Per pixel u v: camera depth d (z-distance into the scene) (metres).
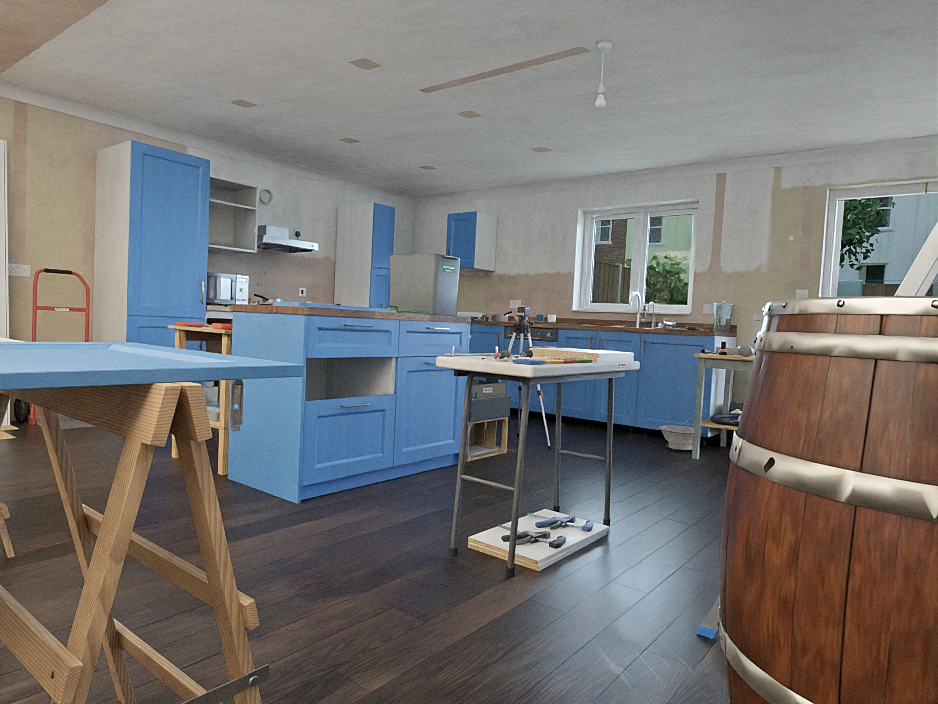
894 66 3.324
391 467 3.364
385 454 3.276
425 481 3.369
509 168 5.889
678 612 1.936
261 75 3.902
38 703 1.339
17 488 2.868
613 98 3.986
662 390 5.055
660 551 2.471
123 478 0.770
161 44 3.519
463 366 2.200
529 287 6.569
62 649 0.746
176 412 0.820
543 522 2.581
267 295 6.079
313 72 3.811
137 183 4.462
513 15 2.987
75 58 3.783
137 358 1.028
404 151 5.484
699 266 5.463
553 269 6.386
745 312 5.227
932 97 3.710
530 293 6.562
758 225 5.160
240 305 3.120
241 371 0.878
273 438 2.959
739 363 4.180
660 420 5.063
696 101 3.965
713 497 3.342
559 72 3.624
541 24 3.062
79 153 4.704
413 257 3.693
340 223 6.647
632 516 2.922
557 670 1.573
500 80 3.787
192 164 4.770
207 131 5.181
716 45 3.189
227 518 2.601
